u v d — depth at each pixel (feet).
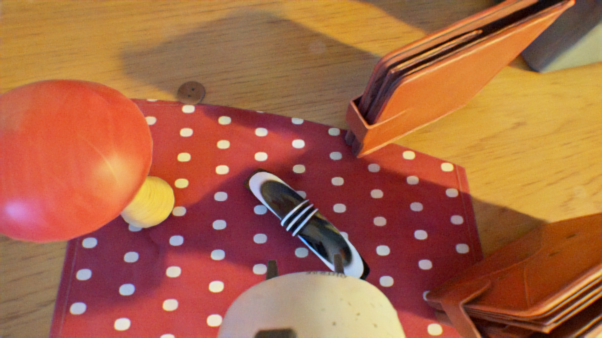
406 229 0.729
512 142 0.815
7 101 0.395
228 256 0.692
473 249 0.722
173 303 0.657
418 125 0.789
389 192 0.755
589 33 0.734
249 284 0.676
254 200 0.733
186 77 0.830
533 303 0.402
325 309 0.363
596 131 0.837
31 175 0.365
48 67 0.820
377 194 0.751
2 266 0.667
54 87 0.408
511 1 0.547
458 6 0.950
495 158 0.799
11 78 0.805
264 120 0.799
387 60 0.504
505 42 0.554
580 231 0.573
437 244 0.722
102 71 0.824
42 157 0.369
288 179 0.753
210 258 0.689
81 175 0.378
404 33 0.909
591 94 0.873
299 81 0.843
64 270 0.668
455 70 0.552
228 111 0.802
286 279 0.417
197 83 0.814
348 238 0.716
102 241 0.689
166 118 0.788
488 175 0.783
